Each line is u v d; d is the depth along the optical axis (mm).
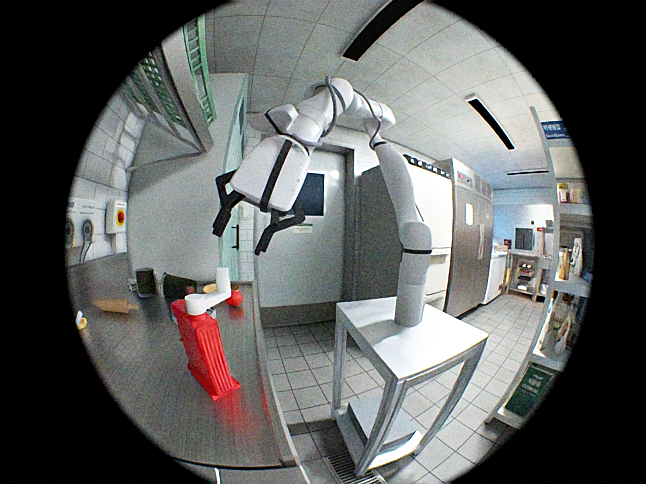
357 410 695
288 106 209
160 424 87
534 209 2324
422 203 1456
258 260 1911
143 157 547
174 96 251
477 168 2435
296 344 1711
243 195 270
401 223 597
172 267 679
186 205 687
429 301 1559
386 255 1639
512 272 2885
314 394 1054
